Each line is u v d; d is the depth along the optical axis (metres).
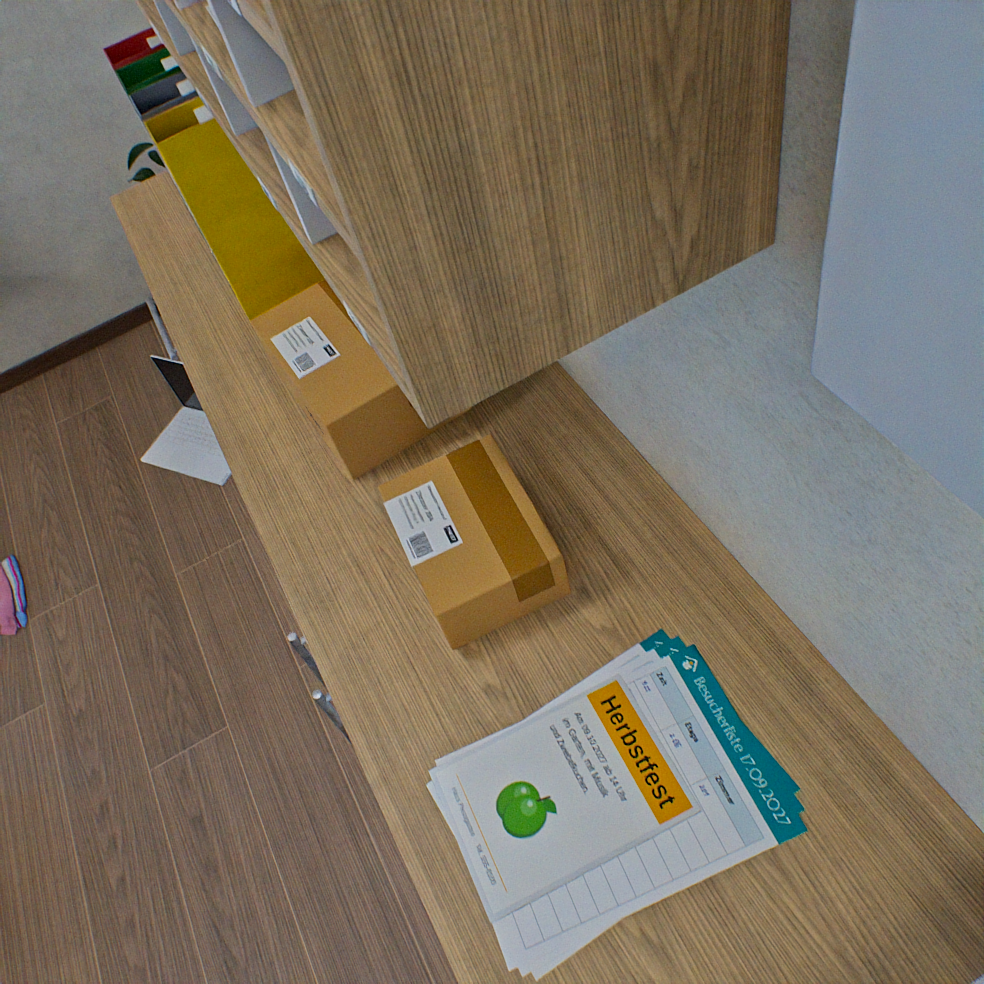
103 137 2.428
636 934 0.788
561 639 0.974
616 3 0.450
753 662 0.915
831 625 0.854
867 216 0.403
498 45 0.435
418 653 1.000
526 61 0.448
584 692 0.927
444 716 0.948
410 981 1.543
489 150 0.472
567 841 0.842
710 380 0.829
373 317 0.640
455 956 0.807
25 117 2.310
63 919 1.733
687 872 0.807
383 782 0.918
